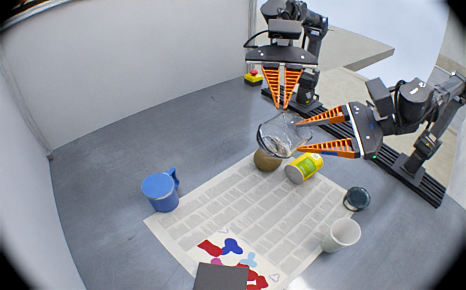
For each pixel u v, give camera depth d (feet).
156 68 3.048
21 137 1.761
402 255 1.515
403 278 1.317
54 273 1.030
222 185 2.292
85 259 1.539
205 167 2.478
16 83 1.785
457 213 1.718
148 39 2.686
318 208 2.052
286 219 1.977
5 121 1.429
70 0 1.677
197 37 3.122
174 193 1.945
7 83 1.630
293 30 1.330
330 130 2.898
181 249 1.741
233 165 2.500
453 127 7.191
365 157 1.164
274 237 1.838
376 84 1.109
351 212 1.985
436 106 1.019
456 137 6.460
